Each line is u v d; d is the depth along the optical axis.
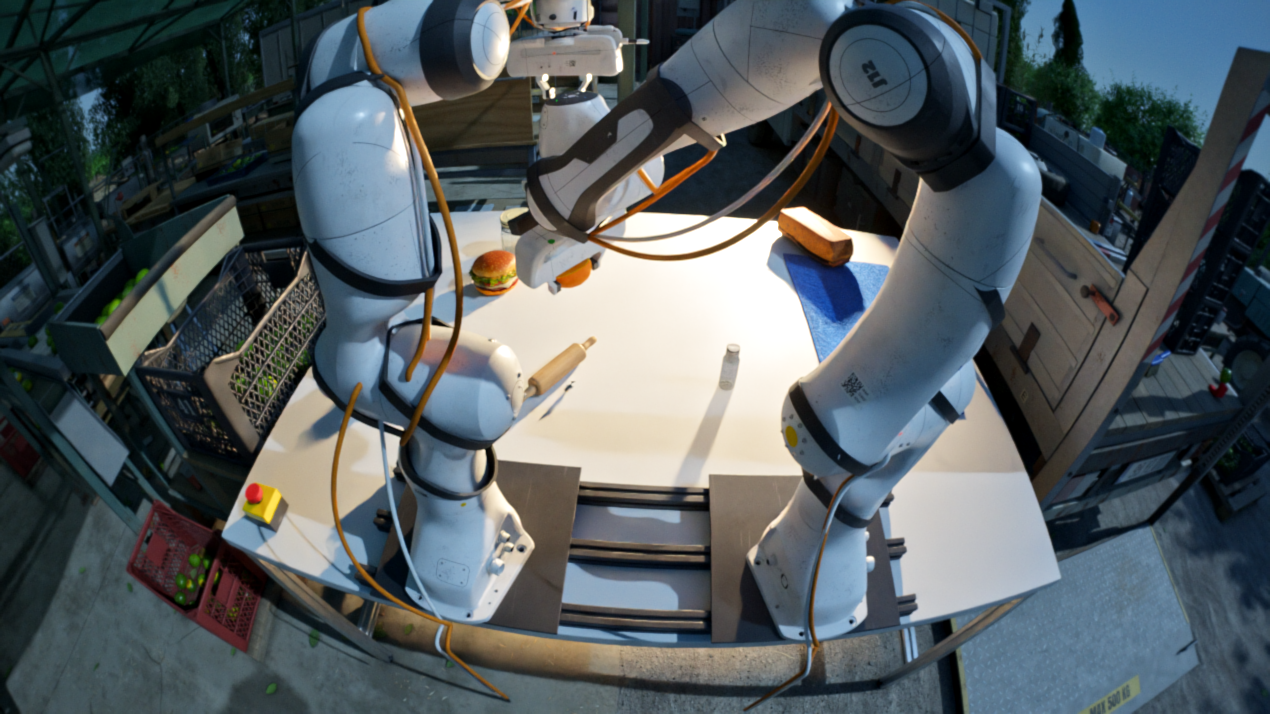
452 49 0.306
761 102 0.386
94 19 1.736
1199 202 0.352
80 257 2.769
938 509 0.767
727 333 1.146
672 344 1.114
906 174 1.684
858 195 2.342
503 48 0.347
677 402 0.983
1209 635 0.716
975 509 0.755
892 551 0.683
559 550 0.700
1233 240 0.663
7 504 1.005
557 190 0.517
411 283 0.377
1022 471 0.807
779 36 0.320
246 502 0.675
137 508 1.393
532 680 1.248
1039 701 0.886
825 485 0.534
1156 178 1.038
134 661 0.821
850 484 0.446
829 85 0.272
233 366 0.788
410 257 0.383
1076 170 2.080
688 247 1.442
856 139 2.142
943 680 1.125
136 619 0.968
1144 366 0.569
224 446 0.844
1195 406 0.820
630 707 1.193
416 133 0.339
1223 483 1.190
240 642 1.011
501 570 0.630
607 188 0.488
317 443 0.865
